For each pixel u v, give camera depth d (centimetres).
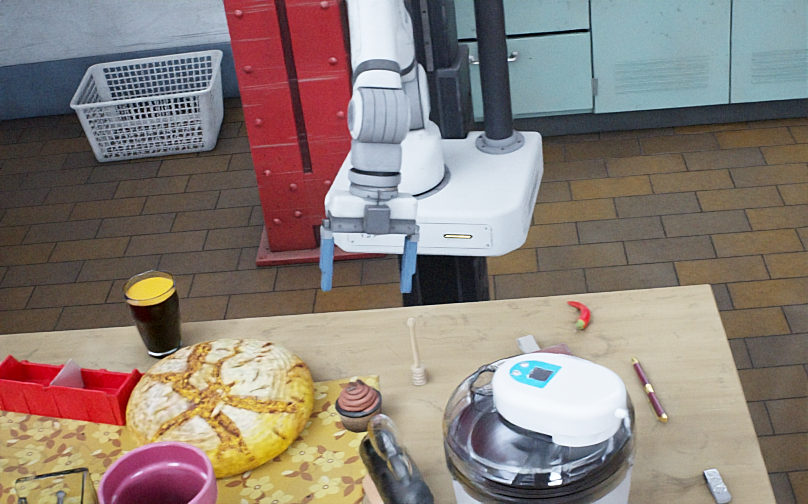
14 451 172.6
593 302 188.6
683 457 157.4
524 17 377.7
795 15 374.0
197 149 424.7
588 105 392.9
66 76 457.7
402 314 191.5
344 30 329.6
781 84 386.7
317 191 349.1
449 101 224.4
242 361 172.8
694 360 173.9
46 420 178.0
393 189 160.0
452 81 222.1
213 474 146.4
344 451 165.7
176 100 462.0
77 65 455.2
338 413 168.6
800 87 387.0
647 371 173.1
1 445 174.0
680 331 180.0
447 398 173.1
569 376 134.7
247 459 161.8
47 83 459.4
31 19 447.1
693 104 391.5
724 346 175.8
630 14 376.0
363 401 166.4
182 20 446.2
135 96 446.5
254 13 321.0
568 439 131.4
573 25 378.6
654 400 166.1
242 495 160.4
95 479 165.9
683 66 384.3
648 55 383.1
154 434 164.3
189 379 170.8
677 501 150.9
